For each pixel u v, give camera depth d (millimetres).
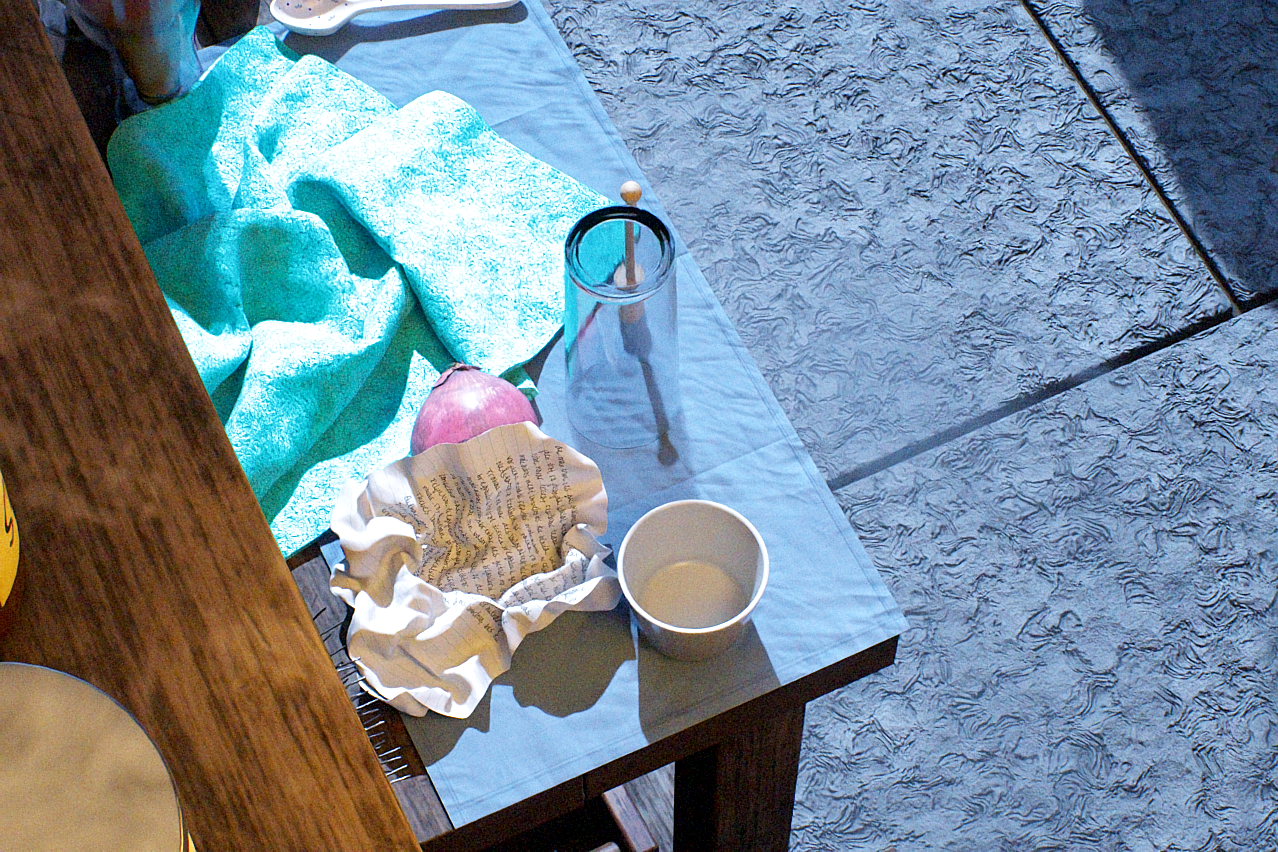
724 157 2643
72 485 901
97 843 738
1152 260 2580
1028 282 2567
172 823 741
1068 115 2667
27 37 998
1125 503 2446
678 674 1479
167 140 1645
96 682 864
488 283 1589
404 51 1697
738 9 2737
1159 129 2659
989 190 2622
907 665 2367
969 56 2705
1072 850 2277
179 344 929
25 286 941
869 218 2606
